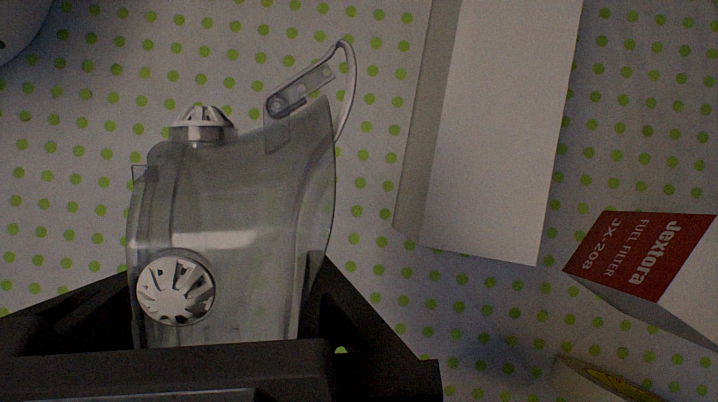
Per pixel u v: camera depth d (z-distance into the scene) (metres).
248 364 0.077
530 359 0.471
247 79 0.467
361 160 0.468
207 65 0.467
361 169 0.469
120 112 0.466
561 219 0.471
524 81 0.269
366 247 0.469
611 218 0.446
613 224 0.436
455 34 0.269
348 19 0.468
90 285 0.121
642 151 0.471
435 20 0.398
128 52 0.466
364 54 0.468
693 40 0.471
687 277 0.321
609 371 0.472
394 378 0.099
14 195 0.465
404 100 0.469
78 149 0.466
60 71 0.465
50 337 0.091
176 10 0.466
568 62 0.269
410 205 0.338
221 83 0.467
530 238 0.269
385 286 0.469
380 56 0.468
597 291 0.442
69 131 0.465
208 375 0.076
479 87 0.269
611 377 0.444
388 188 0.469
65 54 0.465
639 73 0.471
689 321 0.321
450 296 0.470
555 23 0.269
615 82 0.471
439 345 0.470
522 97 0.269
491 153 0.269
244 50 0.467
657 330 0.472
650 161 0.471
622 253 0.394
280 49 0.467
